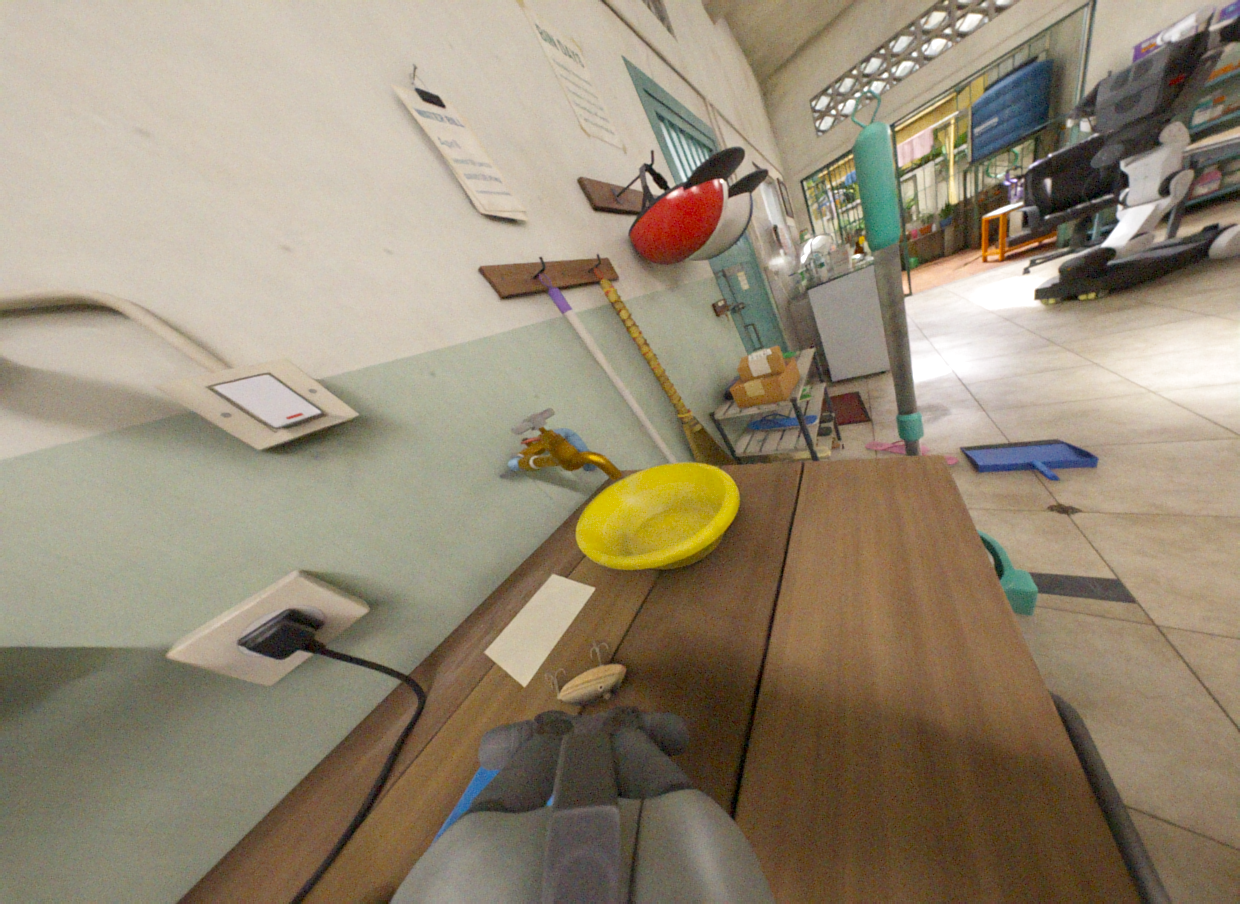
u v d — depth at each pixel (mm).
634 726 128
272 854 224
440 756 239
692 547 249
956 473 1114
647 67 1060
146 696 226
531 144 597
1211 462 813
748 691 195
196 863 231
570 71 723
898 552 236
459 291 447
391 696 317
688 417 819
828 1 2434
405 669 339
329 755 282
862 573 233
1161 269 1698
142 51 266
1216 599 597
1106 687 556
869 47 2670
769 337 1835
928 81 2665
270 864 218
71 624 210
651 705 210
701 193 644
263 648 228
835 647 197
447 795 212
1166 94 1399
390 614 336
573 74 730
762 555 287
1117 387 1170
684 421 826
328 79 365
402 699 308
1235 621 564
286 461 295
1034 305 2114
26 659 198
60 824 198
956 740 144
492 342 474
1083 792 120
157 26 274
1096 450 975
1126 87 1445
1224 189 2322
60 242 226
